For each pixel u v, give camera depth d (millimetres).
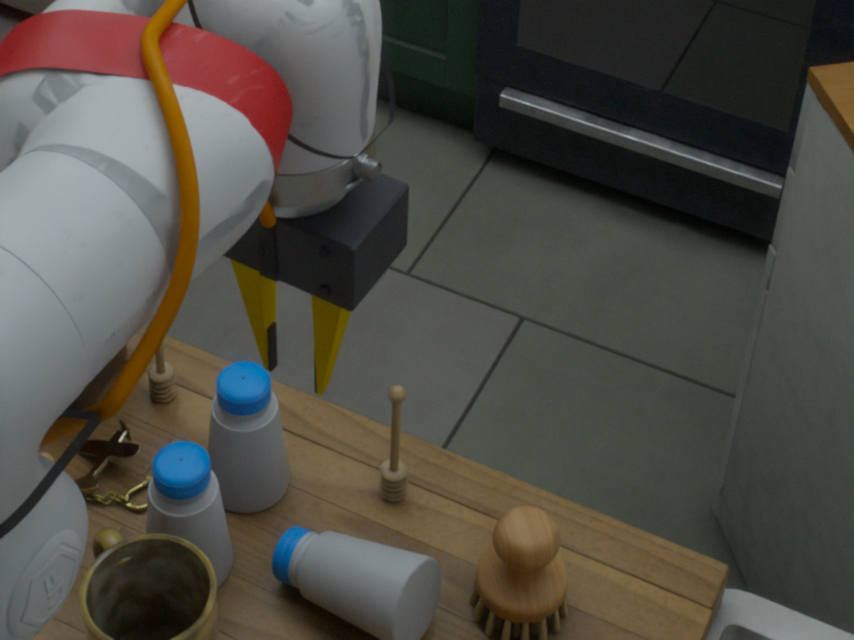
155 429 1256
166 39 668
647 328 2602
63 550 612
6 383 552
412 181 2854
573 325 2602
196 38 673
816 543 1983
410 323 2591
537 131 2791
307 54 693
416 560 1095
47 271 576
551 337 2580
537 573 1107
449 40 2802
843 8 2386
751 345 2116
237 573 1158
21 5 3118
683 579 1169
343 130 728
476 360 2536
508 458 2390
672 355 2559
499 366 2528
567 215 2802
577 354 2554
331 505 1207
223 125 645
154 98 641
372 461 1240
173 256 620
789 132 2548
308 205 745
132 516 1193
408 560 1095
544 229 2772
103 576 1060
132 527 1185
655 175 2728
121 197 606
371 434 1261
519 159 2911
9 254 573
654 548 1188
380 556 1102
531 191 2846
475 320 2602
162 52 662
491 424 2438
